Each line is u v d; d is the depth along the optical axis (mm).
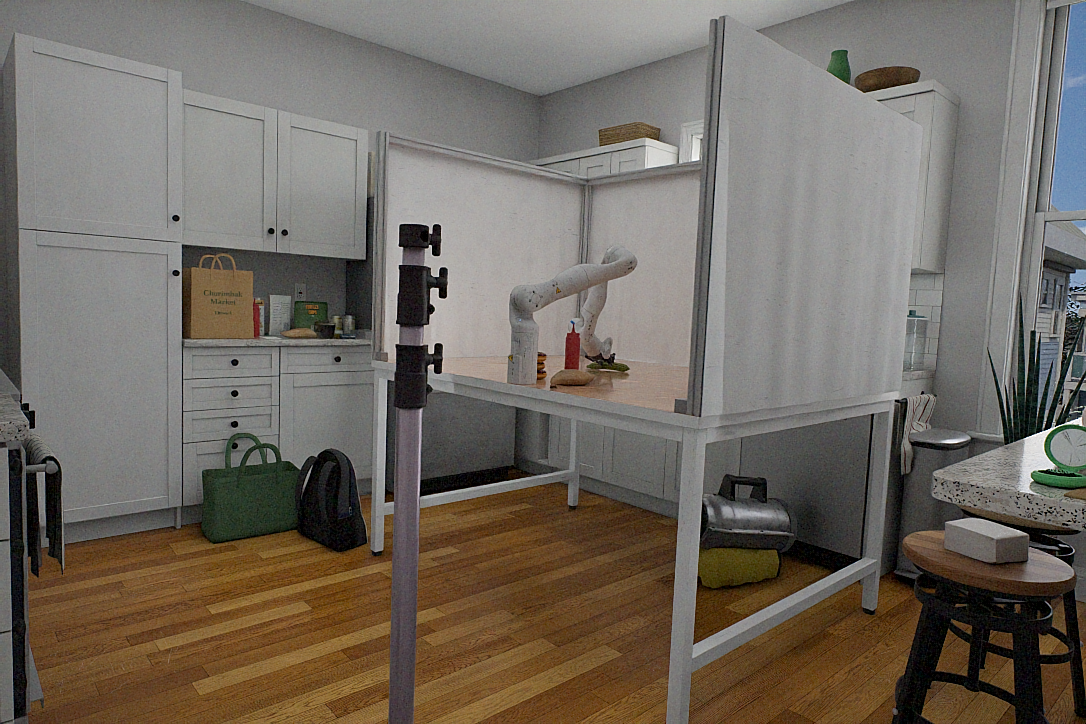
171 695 1905
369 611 2470
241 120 3526
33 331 2800
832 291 2121
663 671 2141
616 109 4687
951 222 3165
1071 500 863
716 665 2191
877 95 3072
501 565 2959
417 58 4534
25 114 2722
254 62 3850
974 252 3098
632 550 3212
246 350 3374
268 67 3903
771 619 2069
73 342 2901
